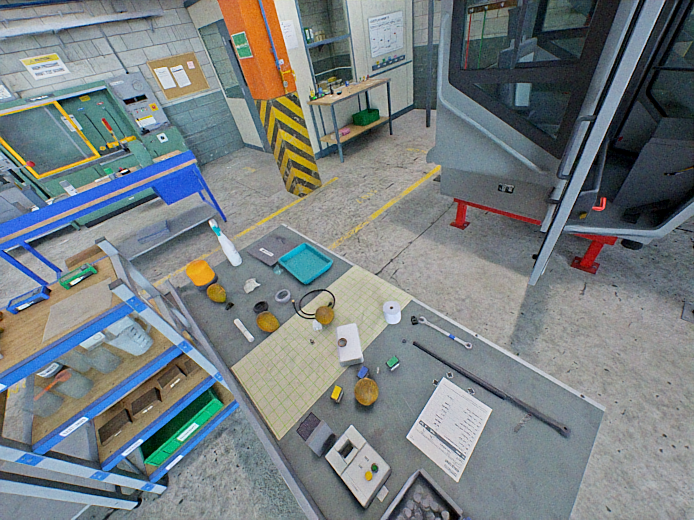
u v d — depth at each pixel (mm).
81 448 1546
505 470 651
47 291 1109
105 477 1196
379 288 1148
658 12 655
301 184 3679
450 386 811
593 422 691
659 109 2059
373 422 776
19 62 3623
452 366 842
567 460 646
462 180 2229
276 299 1171
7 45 3510
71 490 1157
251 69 2865
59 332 932
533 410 720
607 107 799
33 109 3840
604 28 1180
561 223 1064
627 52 718
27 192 2398
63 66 3889
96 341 1274
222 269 1435
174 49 4652
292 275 1305
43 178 3683
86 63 4030
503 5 4077
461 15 1511
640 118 2154
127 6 4095
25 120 3829
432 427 741
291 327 1074
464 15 1520
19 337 950
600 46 1217
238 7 2454
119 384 1107
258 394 893
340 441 712
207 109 5331
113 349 1252
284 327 1080
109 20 3826
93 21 3730
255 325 1114
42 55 3727
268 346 1026
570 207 1008
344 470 667
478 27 4455
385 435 747
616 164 2294
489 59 4595
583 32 2145
